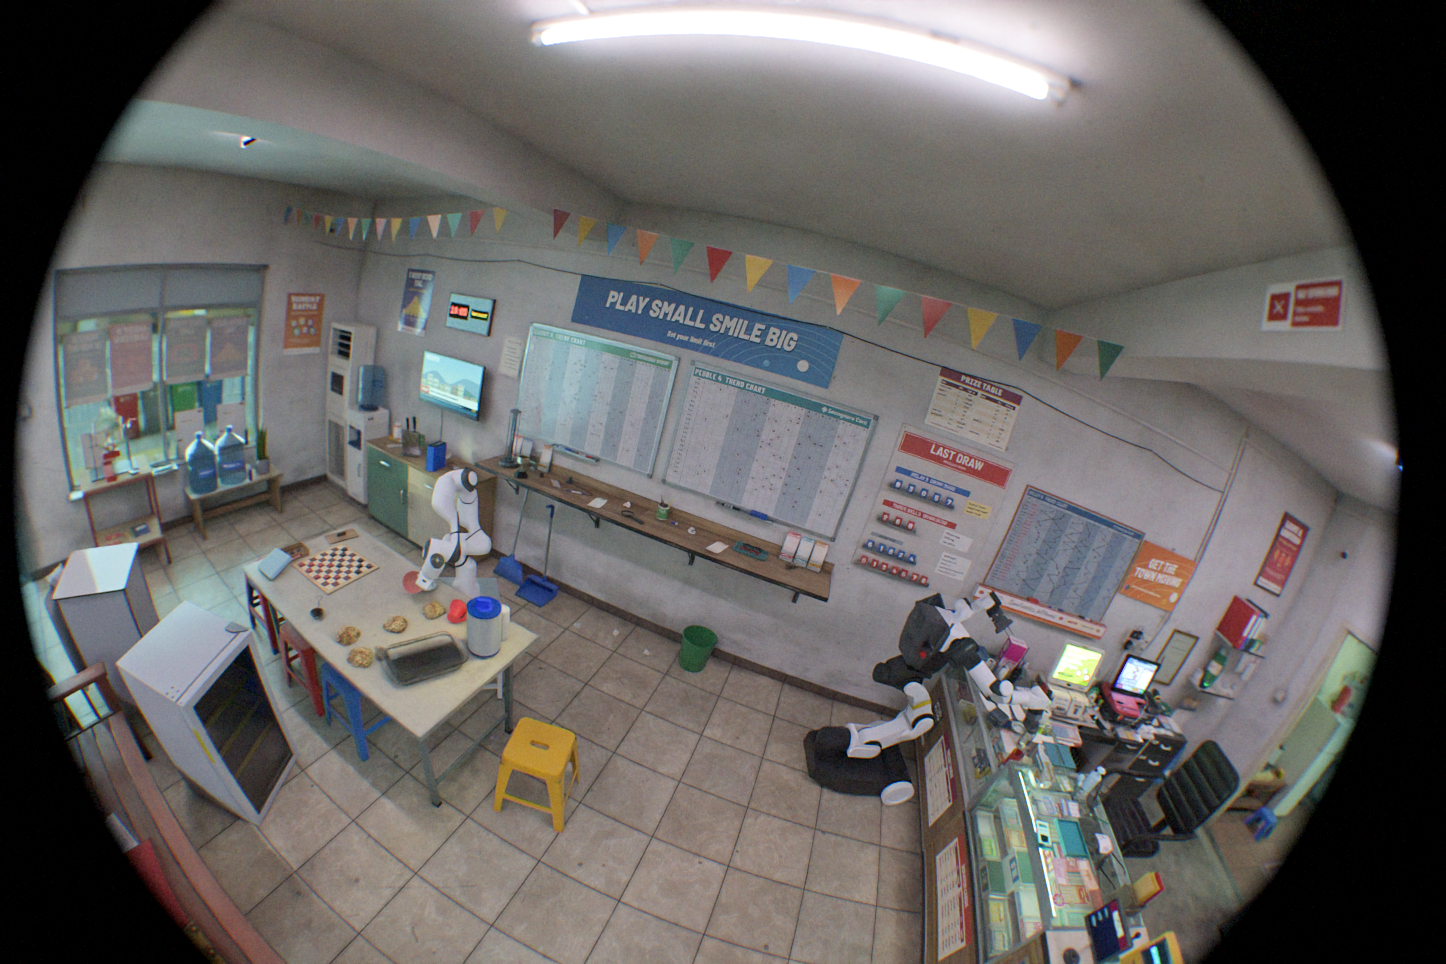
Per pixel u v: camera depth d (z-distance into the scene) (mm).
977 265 1973
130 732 777
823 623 3047
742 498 2989
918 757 2580
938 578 2733
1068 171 828
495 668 1765
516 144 1714
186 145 1114
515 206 2036
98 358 1403
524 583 3513
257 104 635
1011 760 1612
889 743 2372
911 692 2193
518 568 3508
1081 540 2381
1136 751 2024
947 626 2044
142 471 1729
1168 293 1052
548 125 1525
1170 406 2003
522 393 3298
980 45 541
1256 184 386
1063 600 2494
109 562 984
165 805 673
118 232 1185
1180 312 983
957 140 952
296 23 538
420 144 1271
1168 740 1942
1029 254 1526
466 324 3296
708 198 2303
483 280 3199
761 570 2757
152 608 1259
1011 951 860
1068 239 1213
